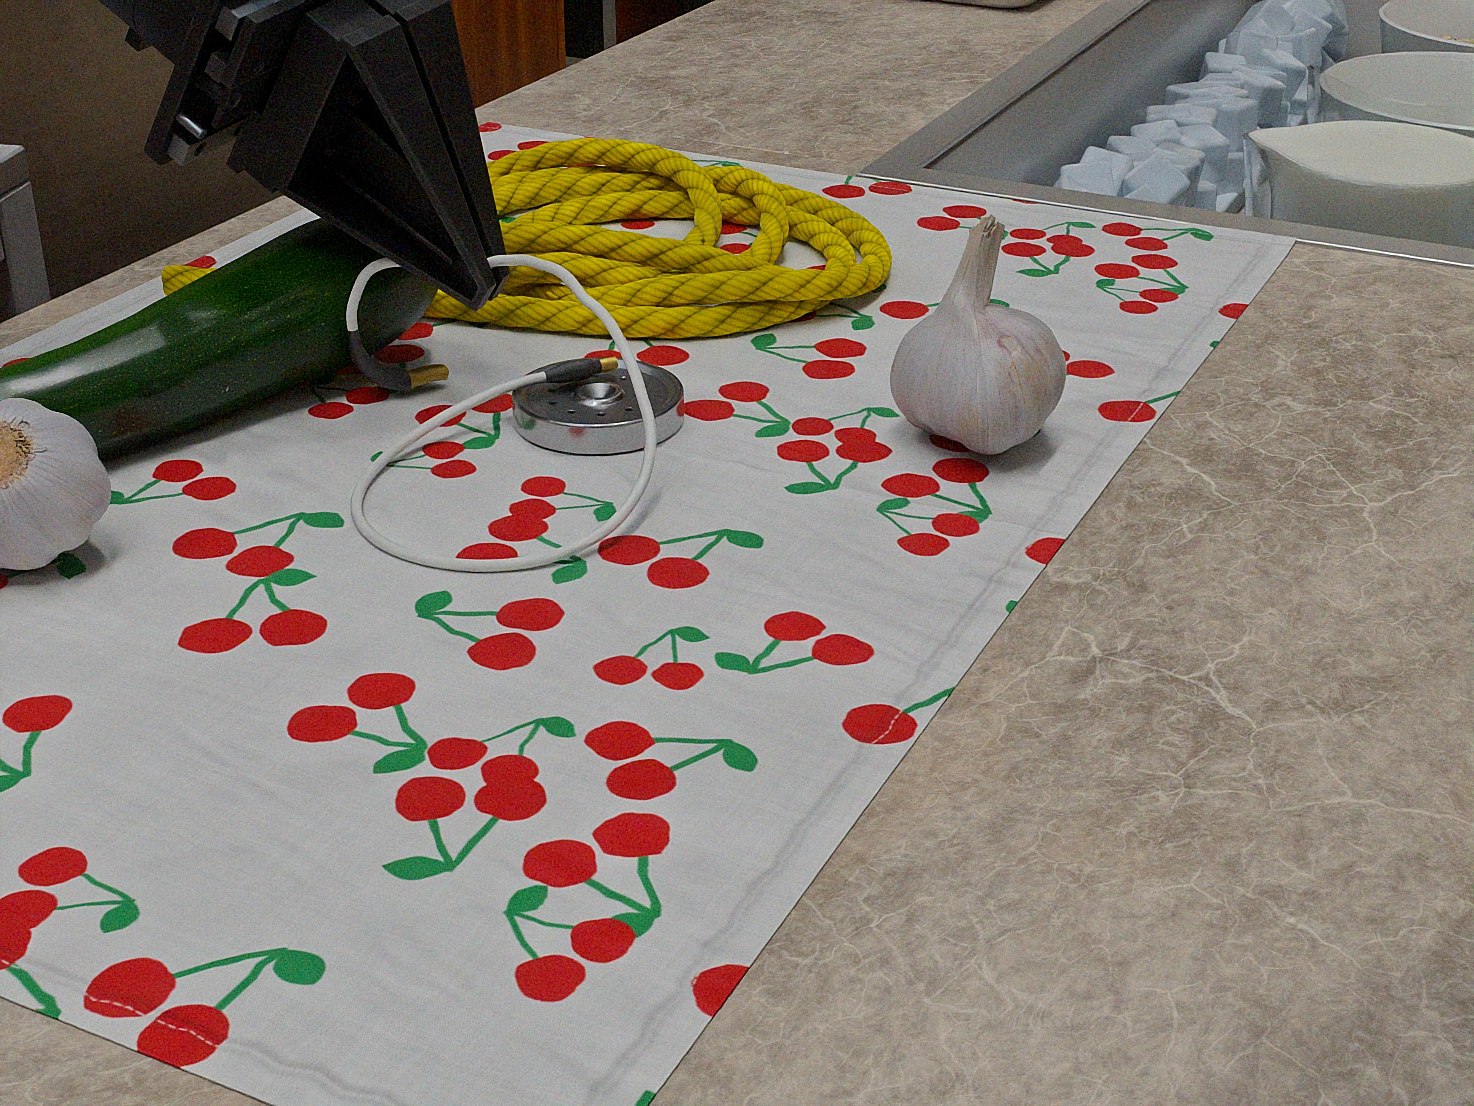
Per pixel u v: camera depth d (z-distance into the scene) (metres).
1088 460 0.645
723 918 0.438
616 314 0.729
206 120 0.641
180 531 0.597
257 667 0.530
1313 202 0.884
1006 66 1.088
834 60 1.098
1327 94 1.170
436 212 0.653
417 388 0.694
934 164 0.942
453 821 0.469
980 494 0.623
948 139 0.958
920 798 0.480
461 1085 0.392
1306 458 0.649
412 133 0.628
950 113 0.998
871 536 0.598
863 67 1.085
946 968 0.424
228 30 0.600
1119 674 0.530
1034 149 1.079
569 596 0.565
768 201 0.815
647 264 0.755
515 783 0.483
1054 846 0.463
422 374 0.686
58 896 0.444
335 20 0.614
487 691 0.520
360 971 0.422
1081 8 1.210
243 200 2.568
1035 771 0.490
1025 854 0.460
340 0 0.622
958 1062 0.399
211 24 0.598
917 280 0.791
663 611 0.557
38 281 0.931
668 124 0.987
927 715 0.510
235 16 0.596
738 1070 0.397
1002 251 0.821
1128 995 0.417
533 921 0.437
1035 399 0.620
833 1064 0.399
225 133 0.646
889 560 0.584
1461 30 1.410
